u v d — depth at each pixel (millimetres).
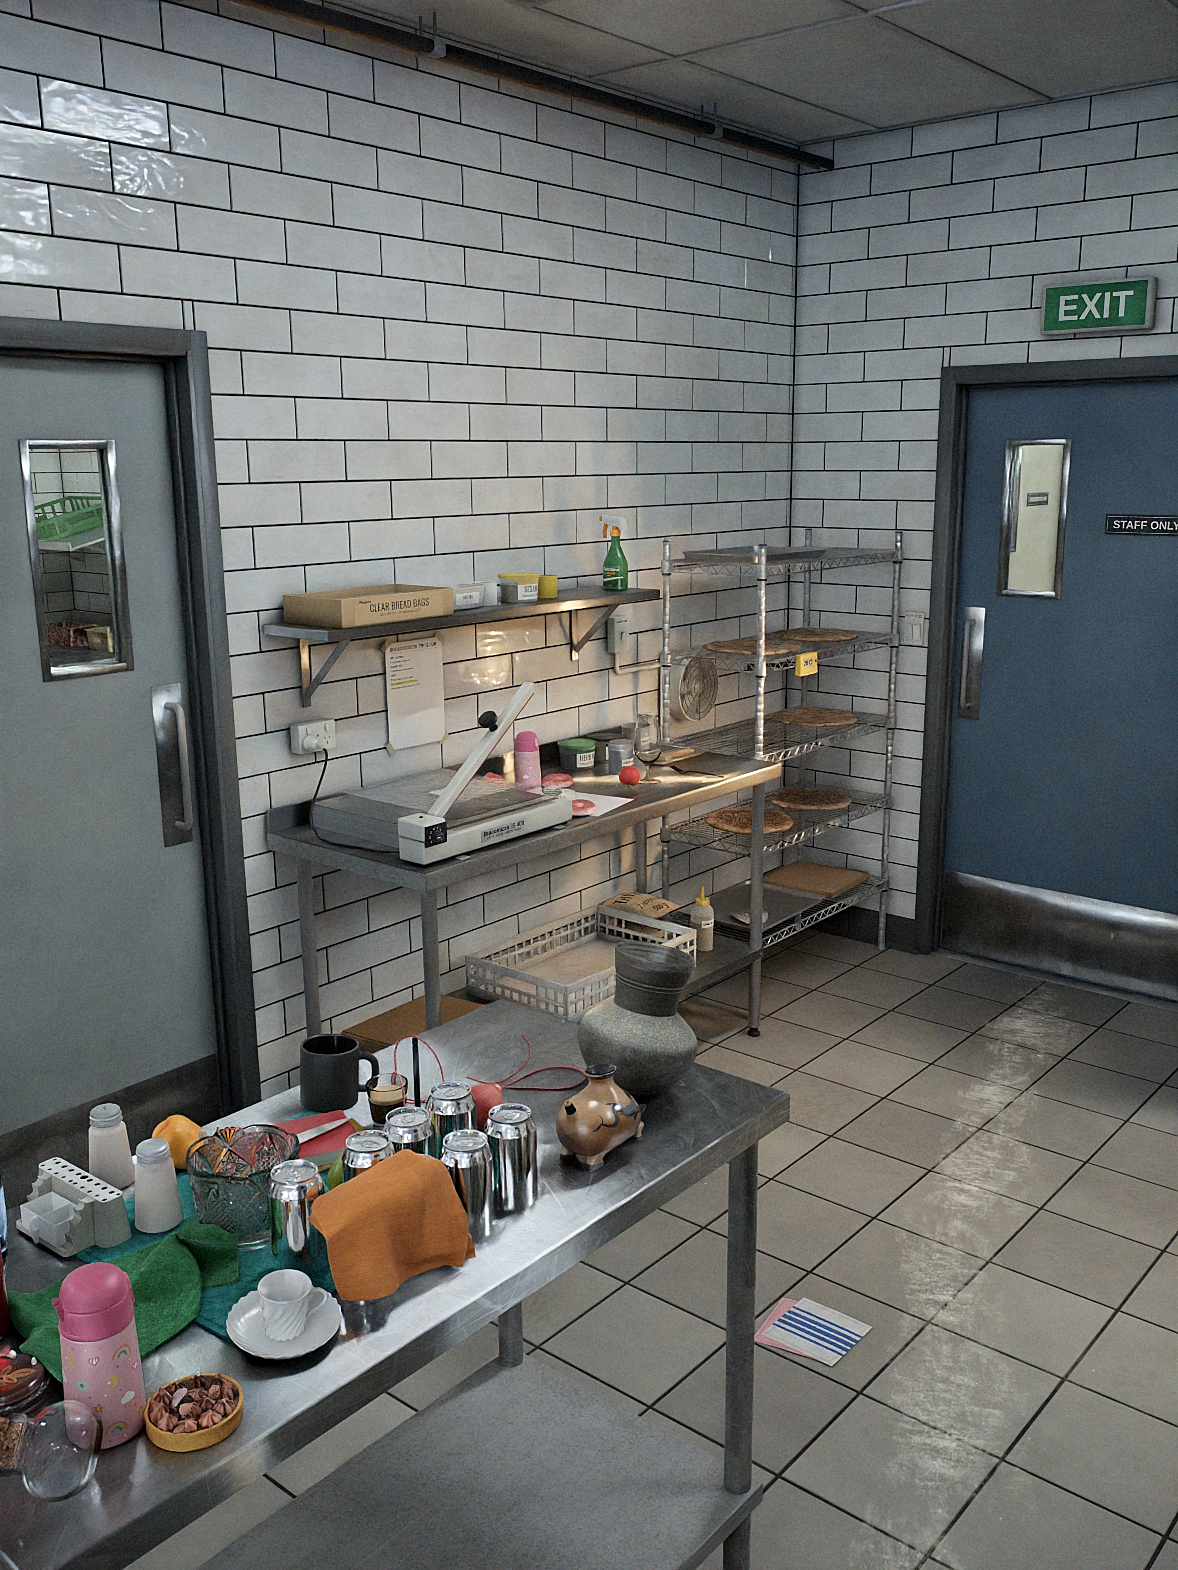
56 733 3142
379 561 3702
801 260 4989
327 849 3386
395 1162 1598
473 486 3929
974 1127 3857
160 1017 3468
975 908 5107
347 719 3697
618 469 4407
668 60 3844
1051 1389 2775
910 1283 3133
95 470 7055
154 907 3408
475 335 3852
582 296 4162
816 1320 2994
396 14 3448
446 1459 2281
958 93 4247
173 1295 1554
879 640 4869
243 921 3521
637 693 4656
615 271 4260
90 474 7090
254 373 3320
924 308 4727
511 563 4094
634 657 4611
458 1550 2091
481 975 4255
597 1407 2403
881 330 4842
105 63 2927
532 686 3453
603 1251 3268
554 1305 3062
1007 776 4931
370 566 3681
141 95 3000
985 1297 3078
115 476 3158
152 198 3055
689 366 4612
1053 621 4718
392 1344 1487
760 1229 3357
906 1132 3831
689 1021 4596
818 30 3605
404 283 3631
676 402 4586
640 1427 2353
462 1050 2224
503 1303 1609
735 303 4757
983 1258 3230
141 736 3311
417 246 3647
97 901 3284
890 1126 3866
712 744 4573
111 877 3304
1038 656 4775
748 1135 1987
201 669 3362
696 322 4607
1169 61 3920
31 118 2824
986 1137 3801
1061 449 7263
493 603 3833
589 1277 3166
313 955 3589
